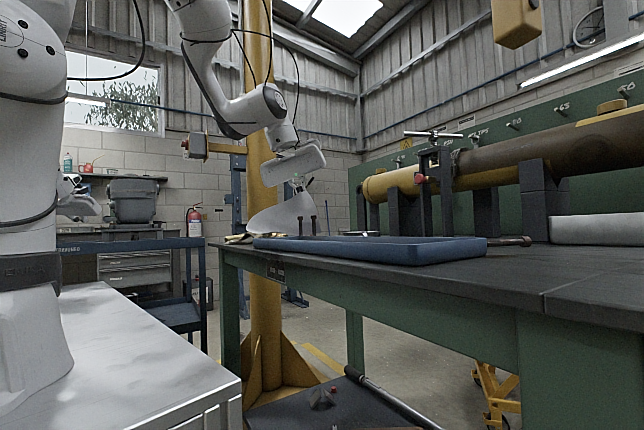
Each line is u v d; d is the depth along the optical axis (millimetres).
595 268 224
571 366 168
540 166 504
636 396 145
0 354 265
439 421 1223
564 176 513
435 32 3593
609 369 154
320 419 980
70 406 259
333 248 380
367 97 4728
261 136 1518
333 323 2533
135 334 442
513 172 558
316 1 3707
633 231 368
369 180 927
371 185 907
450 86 3405
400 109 4086
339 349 1988
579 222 415
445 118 3489
